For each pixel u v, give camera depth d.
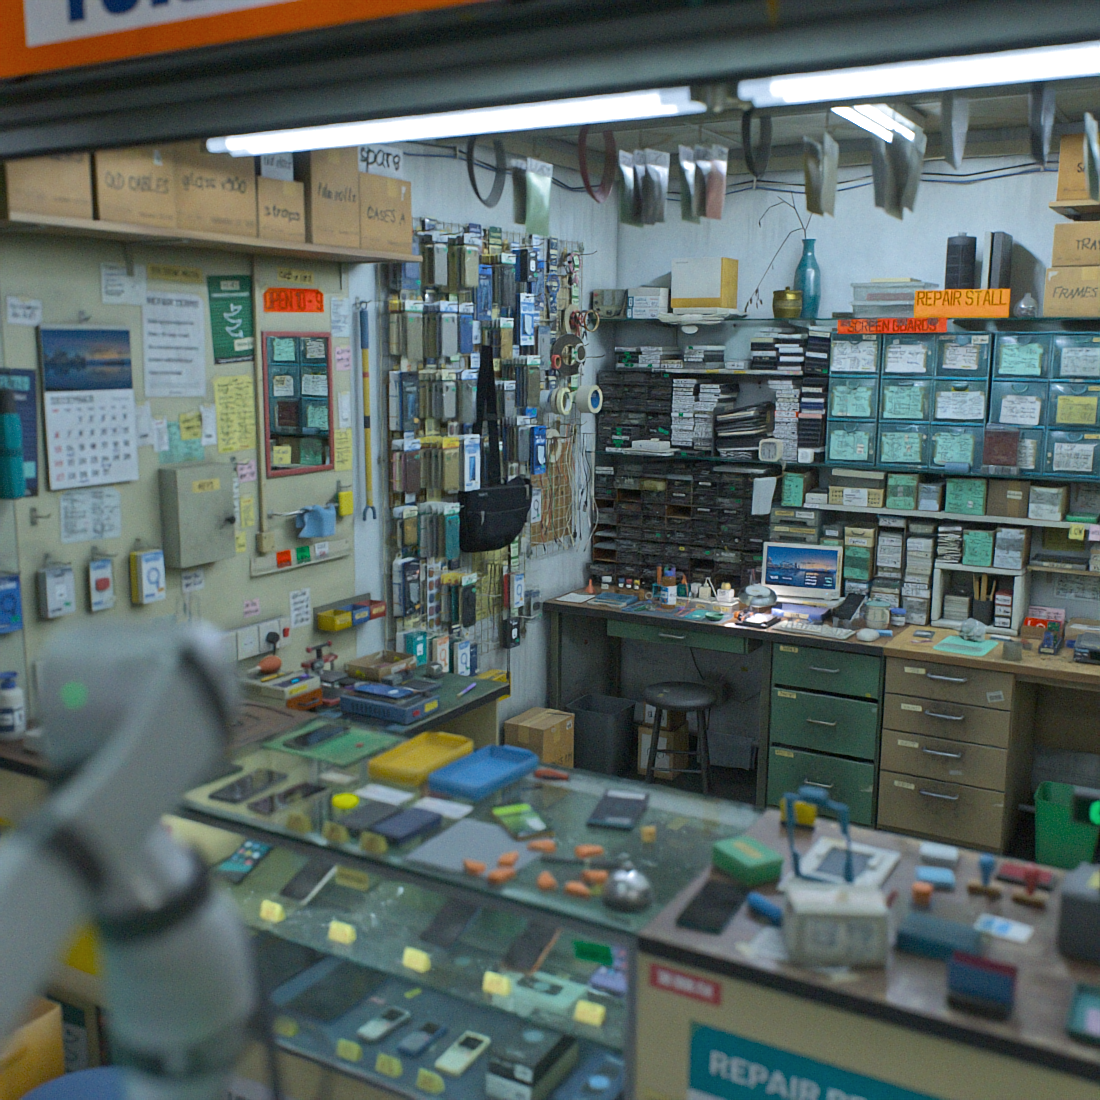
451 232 4.133
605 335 5.214
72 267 2.848
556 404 4.763
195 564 3.185
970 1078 1.609
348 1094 2.218
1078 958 1.770
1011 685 4.036
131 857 0.650
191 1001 0.751
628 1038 1.881
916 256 4.603
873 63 1.422
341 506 3.734
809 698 4.416
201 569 3.293
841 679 4.343
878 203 2.693
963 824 4.189
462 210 4.202
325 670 3.590
